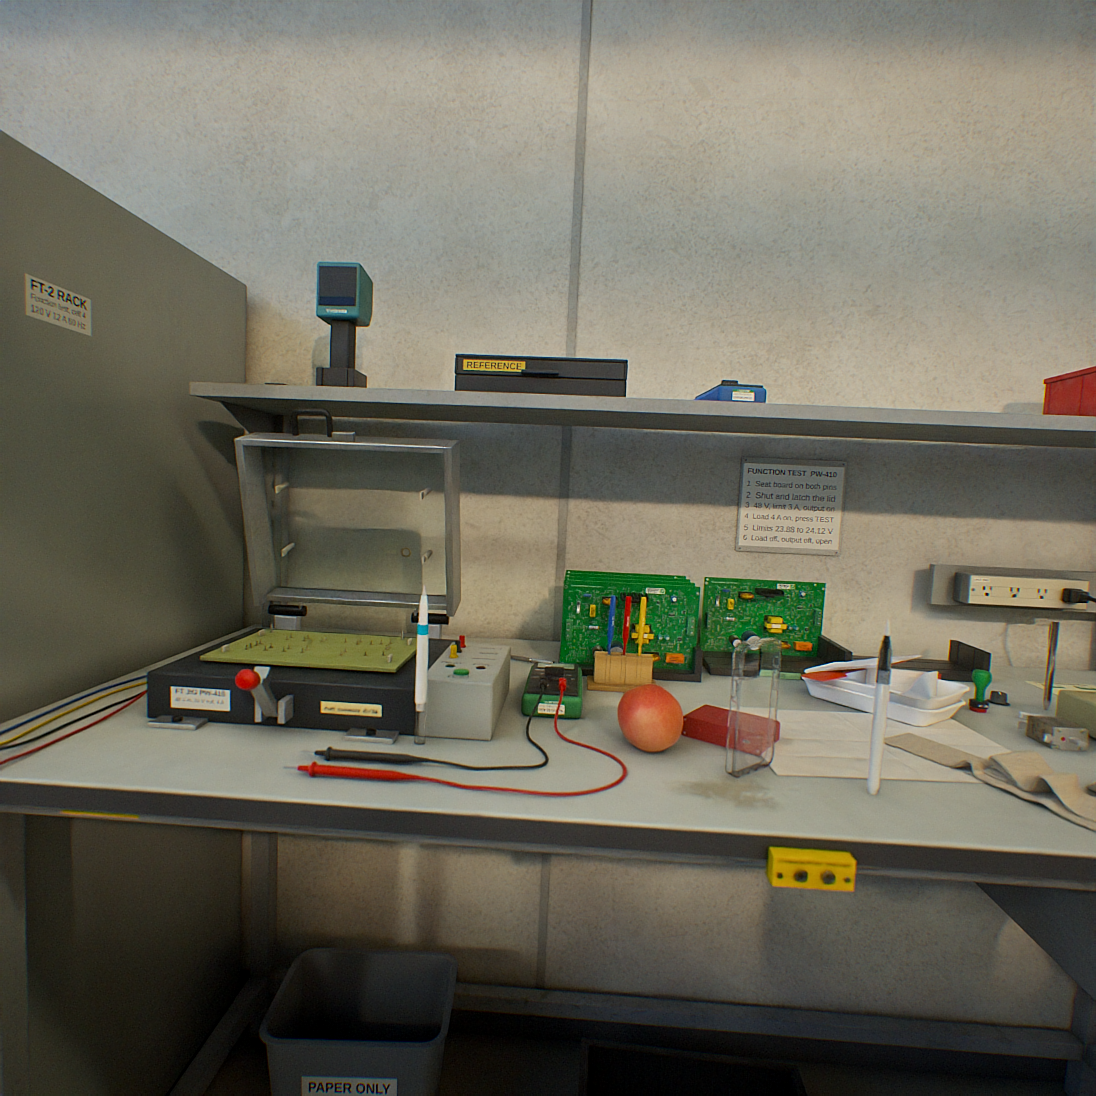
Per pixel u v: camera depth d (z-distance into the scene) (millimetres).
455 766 728
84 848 967
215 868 1336
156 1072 1170
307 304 1373
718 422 1140
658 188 1318
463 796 657
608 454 1364
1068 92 1264
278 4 1330
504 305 1352
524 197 1334
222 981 1385
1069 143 1271
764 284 1322
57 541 889
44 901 897
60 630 902
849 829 623
